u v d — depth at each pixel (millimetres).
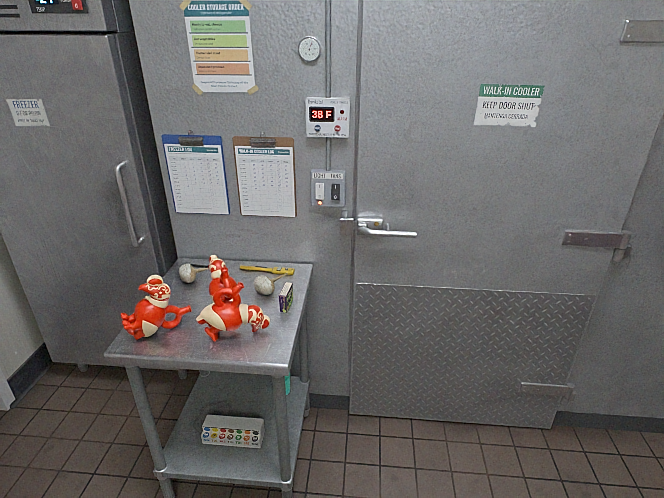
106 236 1907
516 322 1846
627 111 1417
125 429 2145
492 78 1407
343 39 1432
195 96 1564
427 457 2013
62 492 1866
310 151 1622
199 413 1932
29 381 2379
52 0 1471
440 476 1931
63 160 1753
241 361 1337
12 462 1989
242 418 1814
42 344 2474
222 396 2017
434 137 1513
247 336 1438
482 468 1965
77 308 2120
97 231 1899
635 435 2117
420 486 1891
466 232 1672
